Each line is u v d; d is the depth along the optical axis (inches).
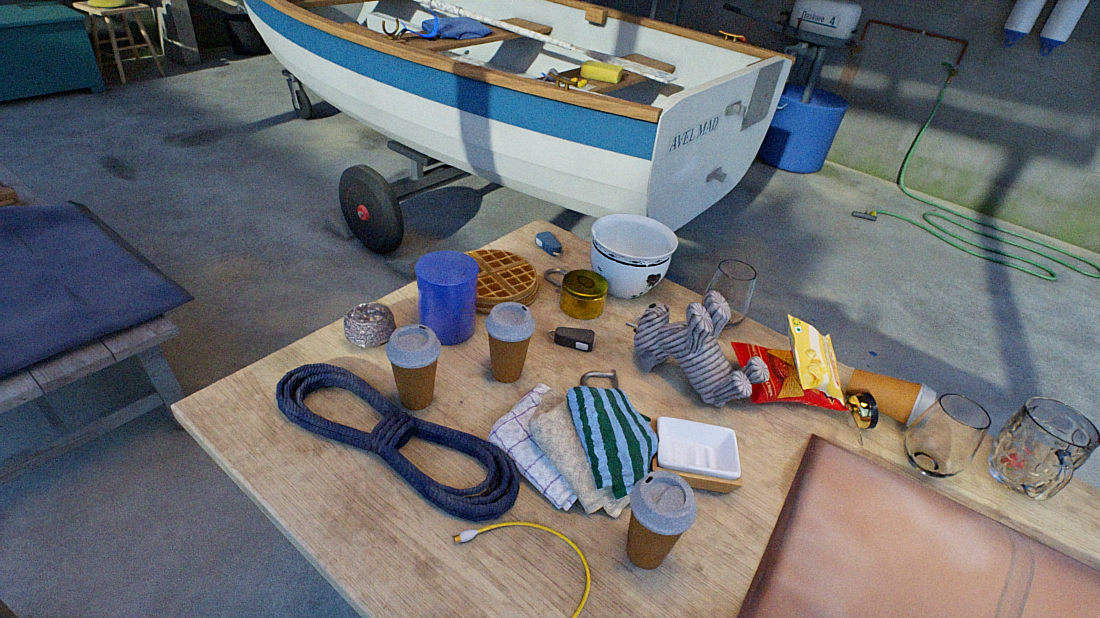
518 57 125.21
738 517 30.69
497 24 111.74
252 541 57.36
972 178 143.52
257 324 82.89
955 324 102.92
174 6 160.08
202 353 77.12
